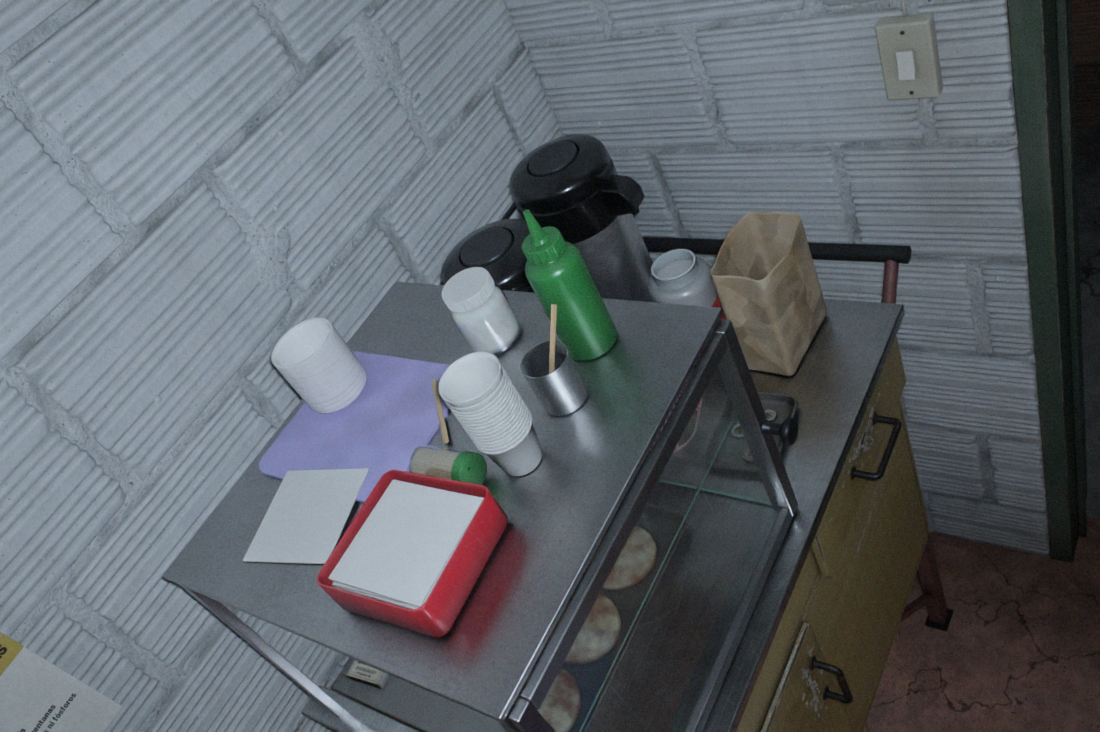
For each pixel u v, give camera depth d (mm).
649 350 1001
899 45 1249
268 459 1120
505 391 878
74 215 1040
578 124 1678
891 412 1443
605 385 990
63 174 1026
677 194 1689
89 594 1102
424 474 969
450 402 868
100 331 1080
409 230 1444
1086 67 2667
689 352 976
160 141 1108
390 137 1390
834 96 1385
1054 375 1580
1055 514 1845
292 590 962
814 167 1499
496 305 1064
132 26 1068
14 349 1012
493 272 1250
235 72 1177
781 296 1289
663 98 1542
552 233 951
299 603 946
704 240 1692
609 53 1525
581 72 1586
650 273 1496
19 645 1040
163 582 1176
